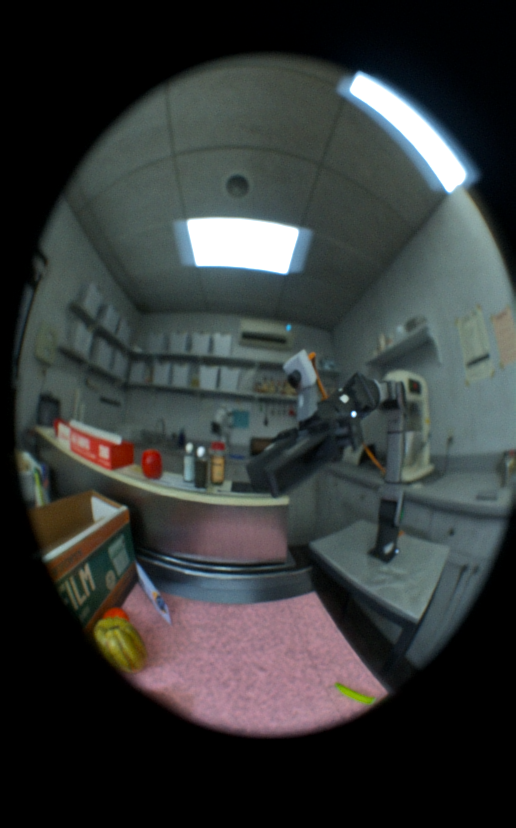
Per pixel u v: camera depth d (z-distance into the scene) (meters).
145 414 2.332
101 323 1.311
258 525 0.410
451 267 0.626
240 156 0.761
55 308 0.567
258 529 0.408
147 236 1.235
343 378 2.617
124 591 0.178
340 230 1.301
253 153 0.746
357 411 0.252
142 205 0.892
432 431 0.965
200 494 0.396
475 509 0.226
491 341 0.349
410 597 0.169
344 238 1.372
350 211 1.086
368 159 0.601
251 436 2.579
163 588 0.260
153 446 1.771
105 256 1.174
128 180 0.588
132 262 1.471
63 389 0.854
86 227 0.654
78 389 1.069
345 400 0.242
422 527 0.533
